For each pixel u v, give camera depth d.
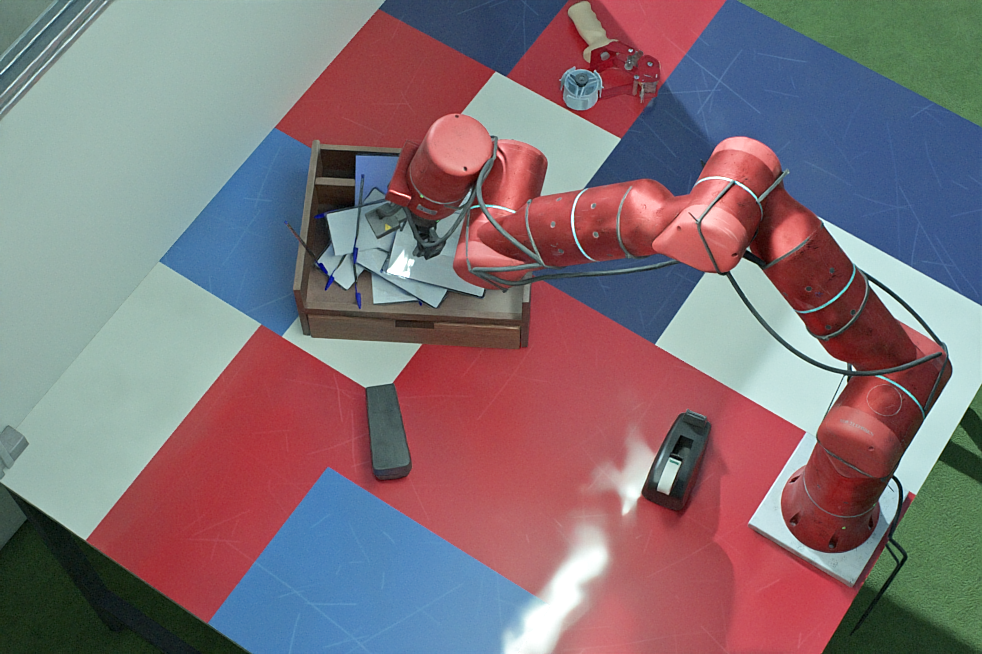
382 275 2.783
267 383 2.827
